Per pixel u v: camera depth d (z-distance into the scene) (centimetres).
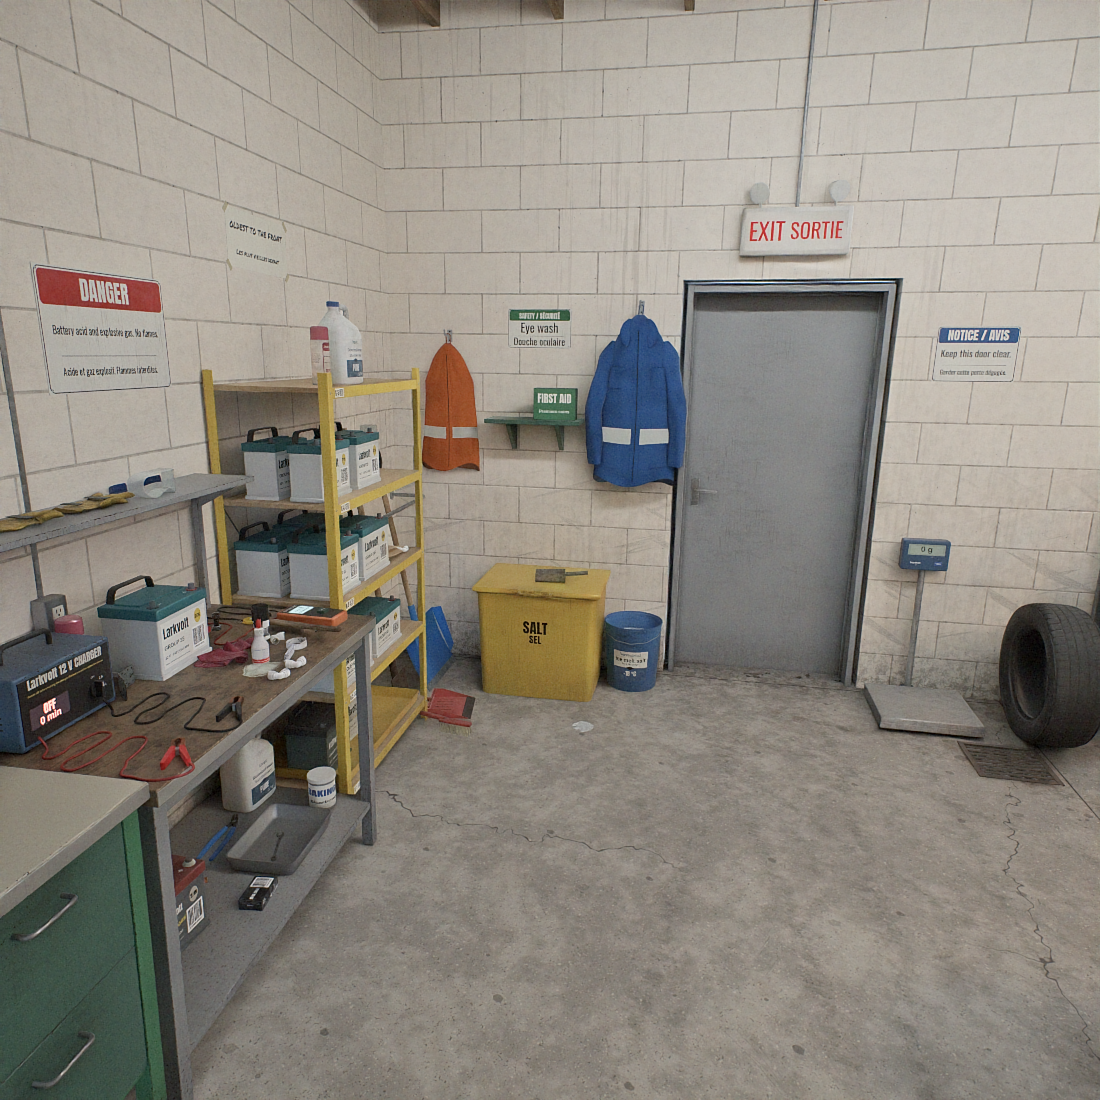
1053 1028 219.7
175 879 214.9
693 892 269.2
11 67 198.3
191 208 266.6
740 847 293.8
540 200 406.7
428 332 433.1
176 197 259.0
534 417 418.0
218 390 286.1
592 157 397.6
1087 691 341.6
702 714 399.8
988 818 315.6
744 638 454.5
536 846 292.3
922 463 401.8
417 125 409.6
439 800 321.0
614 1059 206.5
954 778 344.4
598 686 431.1
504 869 279.4
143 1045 166.9
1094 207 364.1
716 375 424.1
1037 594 406.3
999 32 355.8
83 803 151.3
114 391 236.3
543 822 307.1
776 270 393.8
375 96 403.4
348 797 290.4
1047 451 390.3
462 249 419.6
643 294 407.9
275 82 312.9
